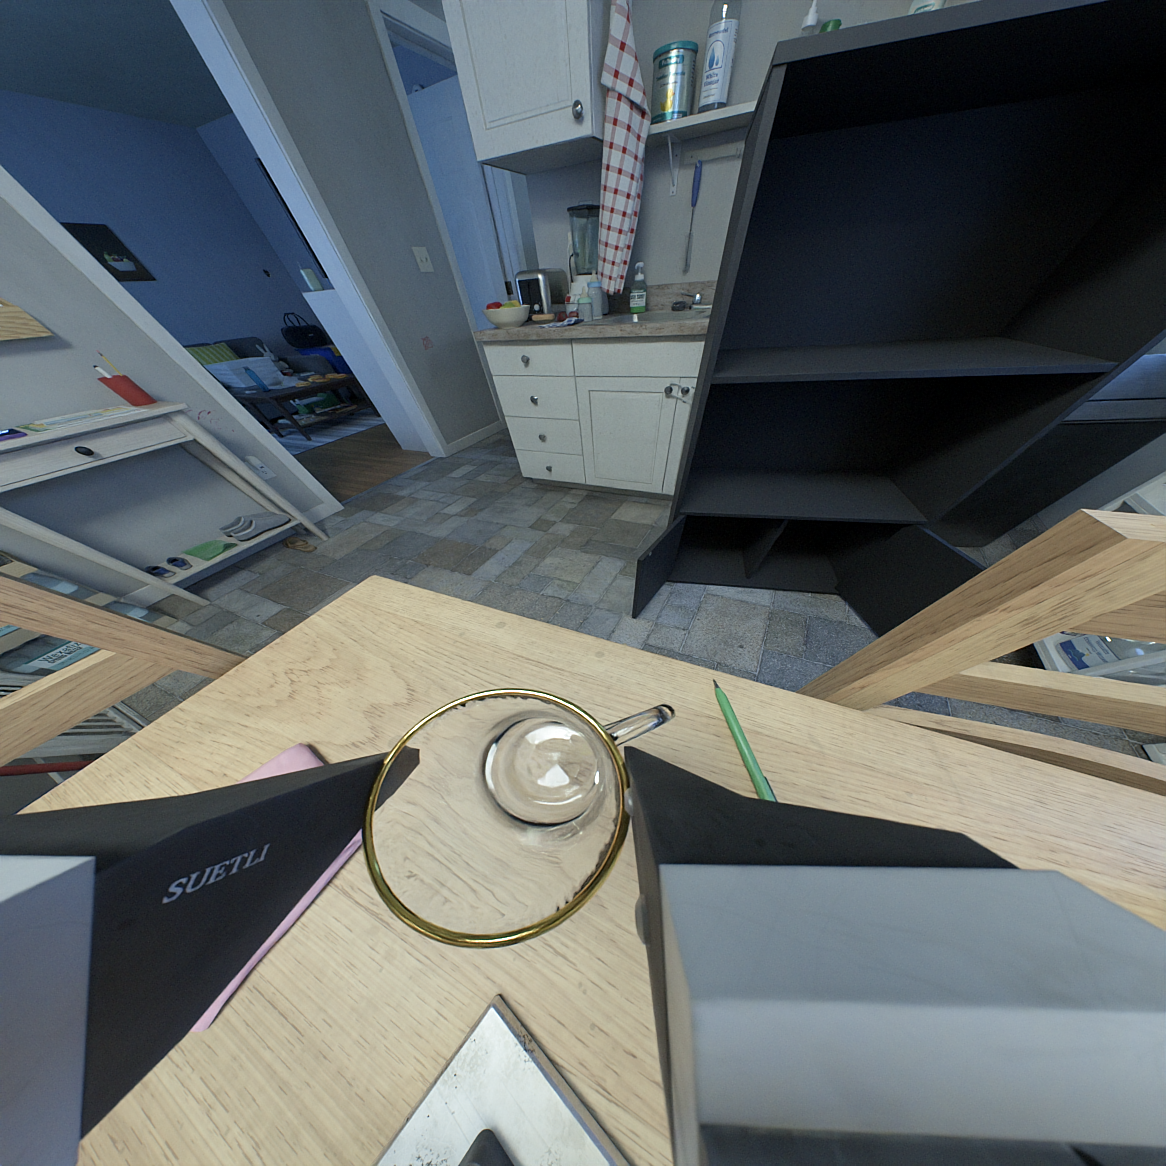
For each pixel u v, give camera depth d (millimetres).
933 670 218
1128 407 897
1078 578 142
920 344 765
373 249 1687
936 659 209
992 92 489
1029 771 223
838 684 280
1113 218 591
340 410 3330
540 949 178
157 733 286
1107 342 571
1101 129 539
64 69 2107
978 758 230
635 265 1260
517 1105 139
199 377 1343
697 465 1214
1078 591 146
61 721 273
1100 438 956
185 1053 160
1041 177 585
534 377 1432
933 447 910
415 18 1488
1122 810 205
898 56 379
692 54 904
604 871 62
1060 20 342
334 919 192
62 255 1023
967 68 417
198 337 3343
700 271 1319
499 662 316
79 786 257
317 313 1954
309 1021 165
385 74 1483
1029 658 1005
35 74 2127
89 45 1944
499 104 982
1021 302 722
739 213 494
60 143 2448
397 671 317
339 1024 164
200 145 2945
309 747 268
